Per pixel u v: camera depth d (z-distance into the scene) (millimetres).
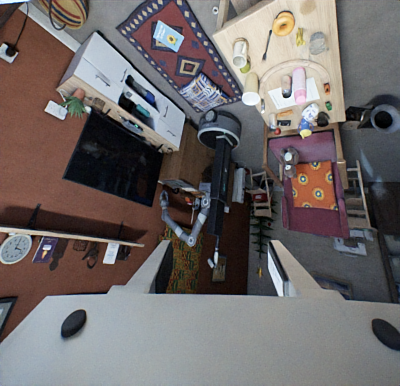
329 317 58
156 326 57
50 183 1669
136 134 2241
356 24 1353
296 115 1522
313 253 3814
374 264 3303
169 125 2348
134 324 58
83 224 1831
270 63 1159
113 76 1820
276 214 4485
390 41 1413
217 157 2365
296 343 52
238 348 51
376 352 50
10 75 1557
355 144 2575
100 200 1978
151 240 2416
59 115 1750
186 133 2545
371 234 3009
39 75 1699
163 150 2526
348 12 1300
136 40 1800
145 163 2215
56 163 1718
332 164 2144
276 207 4544
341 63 1618
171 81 2188
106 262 1805
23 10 1668
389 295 3102
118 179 1929
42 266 1575
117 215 2103
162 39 1727
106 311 62
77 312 60
